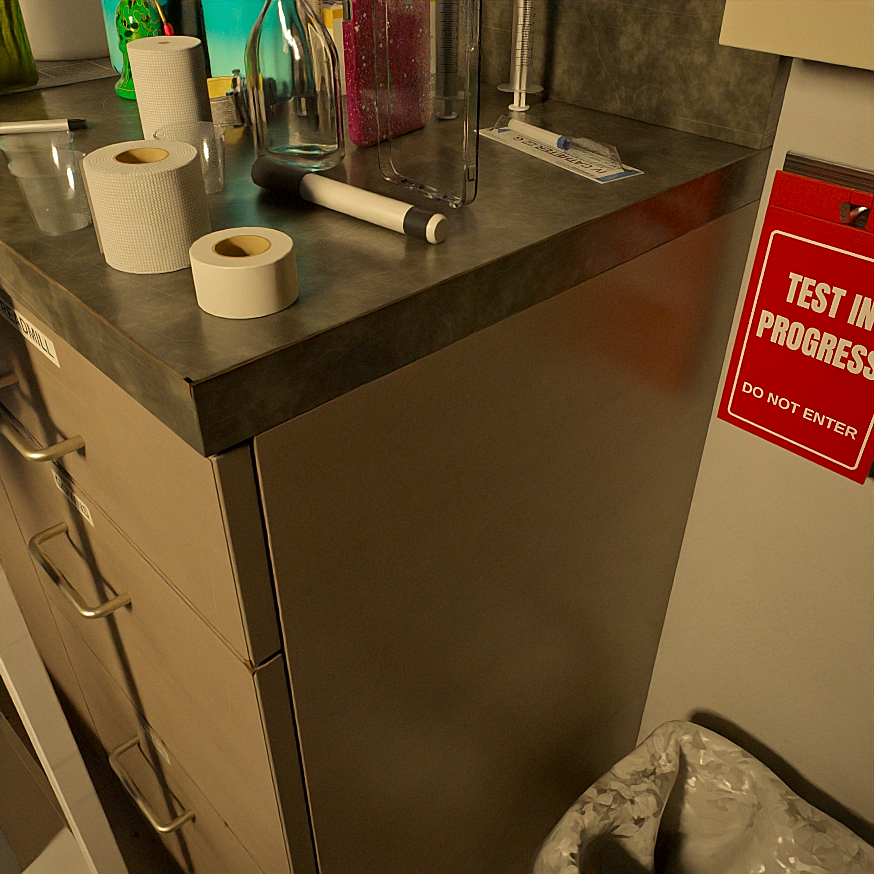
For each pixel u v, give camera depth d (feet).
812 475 2.220
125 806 3.764
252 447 1.237
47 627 3.146
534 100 2.268
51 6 2.534
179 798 2.519
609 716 2.895
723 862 2.587
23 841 2.892
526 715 2.376
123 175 1.278
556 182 1.735
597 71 2.136
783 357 2.022
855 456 1.985
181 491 1.345
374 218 1.516
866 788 2.512
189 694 1.875
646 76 2.043
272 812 1.750
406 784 2.036
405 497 1.536
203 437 1.154
